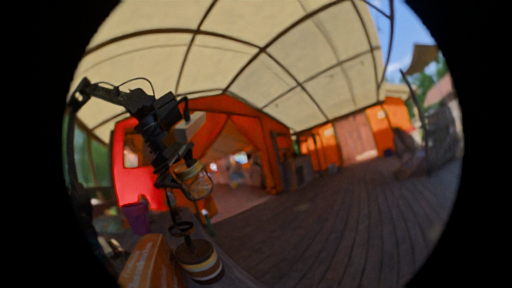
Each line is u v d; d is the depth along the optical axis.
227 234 1.325
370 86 2.050
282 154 3.284
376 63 1.350
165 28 0.468
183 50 0.995
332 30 1.125
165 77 1.216
